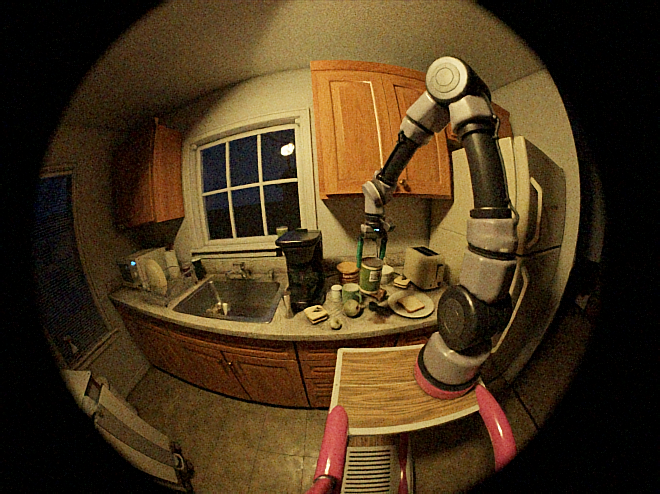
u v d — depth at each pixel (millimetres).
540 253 350
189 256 1226
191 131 955
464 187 677
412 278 894
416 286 852
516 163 321
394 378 305
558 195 258
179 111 891
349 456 401
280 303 834
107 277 725
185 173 1032
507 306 171
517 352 544
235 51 522
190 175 1052
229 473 283
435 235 1020
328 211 1111
